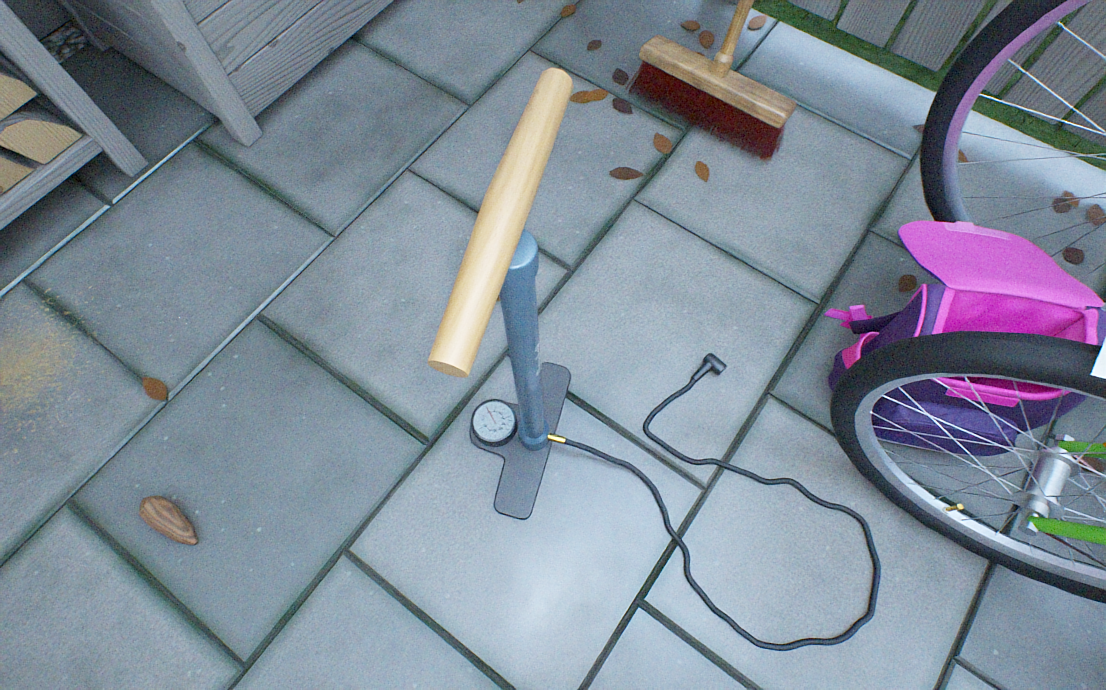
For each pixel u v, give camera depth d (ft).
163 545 3.034
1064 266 3.649
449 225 3.774
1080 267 3.646
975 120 4.095
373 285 3.609
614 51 4.355
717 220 3.784
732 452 3.220
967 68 2.744
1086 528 2.103
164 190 3.887
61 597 2.941
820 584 2.953
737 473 3.166
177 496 3.129
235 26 3.504
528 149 1.398
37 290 3.628
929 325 2.608
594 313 3.534
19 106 3.285
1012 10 2.493
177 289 3.604
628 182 3.900
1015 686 2.780
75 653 2.846
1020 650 2.838
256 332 3.492
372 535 3.051
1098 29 3.311
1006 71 3.733
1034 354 1.847
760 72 4.272
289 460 3.200
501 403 3.200
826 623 2.885
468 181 3.907
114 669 2.819
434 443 3.239
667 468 3.179
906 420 2.912
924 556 3.002
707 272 3.640
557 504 3.108
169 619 2.902
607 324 3.506
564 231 3.756
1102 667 2.809
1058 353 1.810
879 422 3.007
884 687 2.780
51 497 3.128
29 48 3.102
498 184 1.349
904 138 4.037
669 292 3.587
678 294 3.582
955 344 2.029
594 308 3.547
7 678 2.806
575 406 3.313
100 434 3.259
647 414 3.294
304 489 3.141
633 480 3.155
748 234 3.743
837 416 2.727
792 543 3.028
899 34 3.936
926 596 2.931
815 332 3.481
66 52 4.373
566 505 3.106
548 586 2.955
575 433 3.254
